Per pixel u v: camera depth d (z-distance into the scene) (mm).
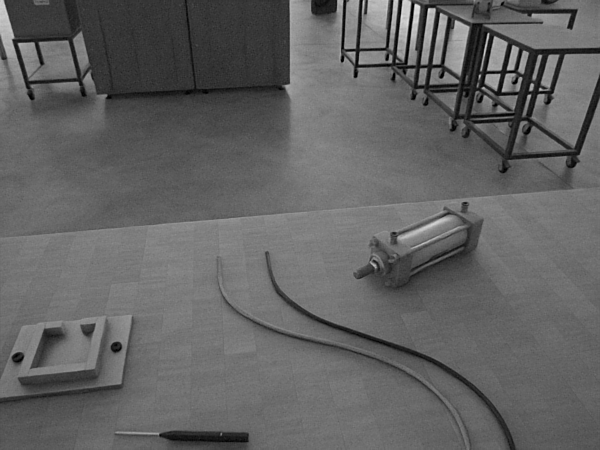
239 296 718
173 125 3489
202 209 2552
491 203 941
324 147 3192
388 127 3479
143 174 2870
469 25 3019
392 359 621
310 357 623
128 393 575
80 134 3355
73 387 571
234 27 3744
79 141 3258
